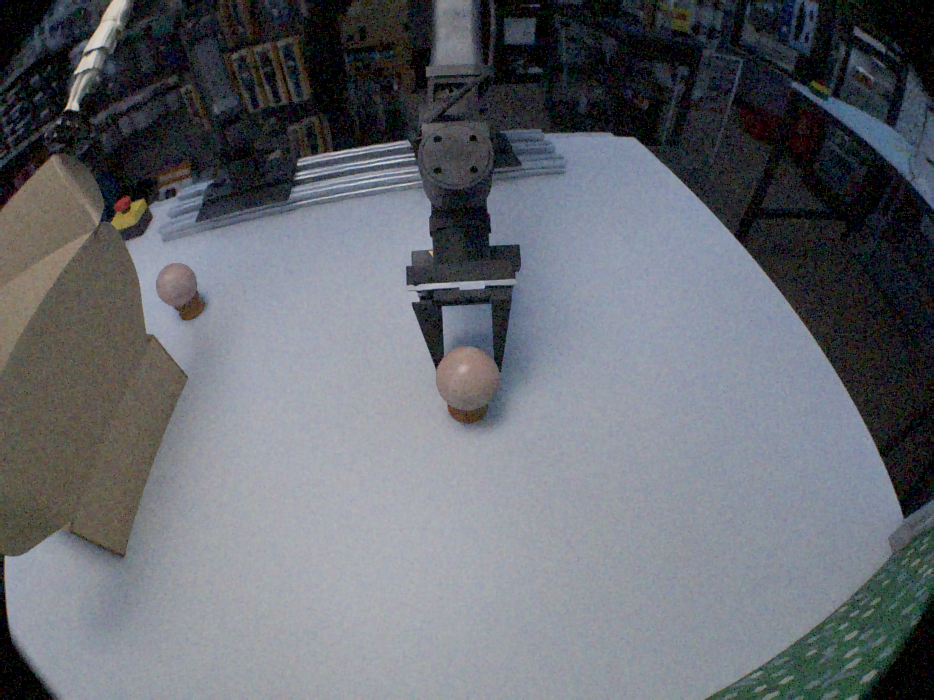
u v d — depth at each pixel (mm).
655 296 557
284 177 701
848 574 295
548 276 582
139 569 332
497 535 372
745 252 624
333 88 1487
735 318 531
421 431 441
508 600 334
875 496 344
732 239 646
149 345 409
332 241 645
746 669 263
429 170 308
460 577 348
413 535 373
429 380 480
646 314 536
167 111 1581
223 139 582
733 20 2885
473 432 439
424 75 3087
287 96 1522
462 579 347
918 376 1294
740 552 339
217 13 1125
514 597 335
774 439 413
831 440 403
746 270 595
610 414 447
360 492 399
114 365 344
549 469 411
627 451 419
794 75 2494
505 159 727
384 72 2909
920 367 1326
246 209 669
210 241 669
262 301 567
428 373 486
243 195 692
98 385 318
